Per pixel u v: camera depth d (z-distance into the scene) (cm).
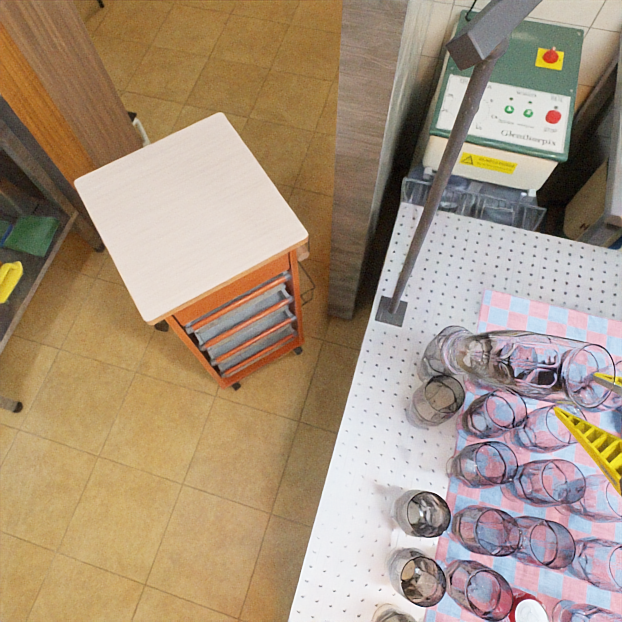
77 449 185.7
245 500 177.0
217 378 171.5
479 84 48.8
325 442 183.8
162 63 260.8
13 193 180.5
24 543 173.8
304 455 182.3
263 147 237.4
